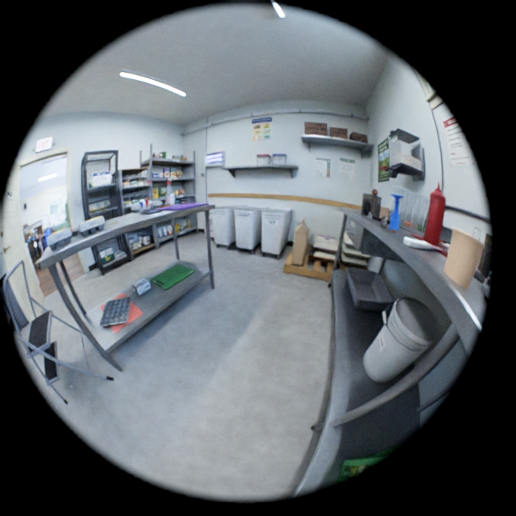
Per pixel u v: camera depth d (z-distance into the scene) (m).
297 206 2.488
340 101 1.344
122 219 0.806
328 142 1.751
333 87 1.051
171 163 2.741
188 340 0.958
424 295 0.499
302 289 1.564
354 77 0.649
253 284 1.670
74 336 0.619
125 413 0.320
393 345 0.341
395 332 0.350
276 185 2.512
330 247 1.829
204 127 2.522
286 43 0.446
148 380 0.594
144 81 0.815
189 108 1.971
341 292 1.116
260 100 1.852
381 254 0.603
